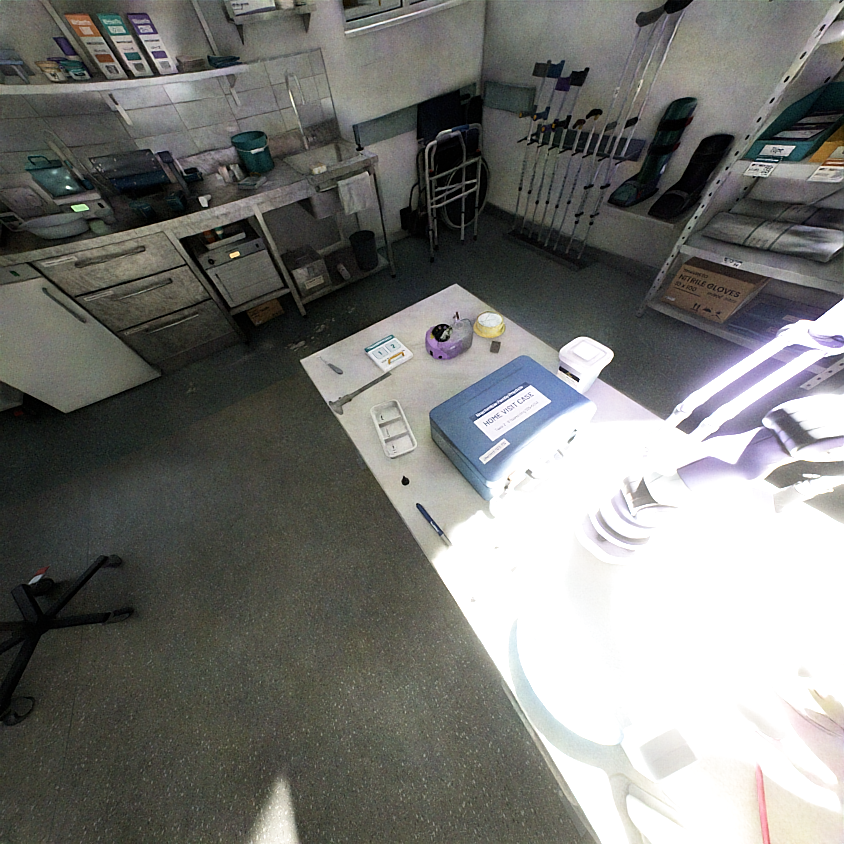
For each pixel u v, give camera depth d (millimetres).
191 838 1142
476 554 762
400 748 1172
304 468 1868
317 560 1557
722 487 488
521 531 782
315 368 1200
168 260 2021
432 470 902
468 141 2953
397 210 3217
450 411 862
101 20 1730
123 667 1411
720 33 1848
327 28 2257
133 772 1240
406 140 2884
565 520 788
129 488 1912
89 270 1885
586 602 689
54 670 1445
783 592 682
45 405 2394
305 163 2496
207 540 1675
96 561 1562
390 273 3039
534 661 640
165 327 2194
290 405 2171
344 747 1190
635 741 534
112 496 1893
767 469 456
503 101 2837
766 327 1931
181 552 1655
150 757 1252
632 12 2054
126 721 1316
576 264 2763
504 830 1068
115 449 2096
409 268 3057
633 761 549
